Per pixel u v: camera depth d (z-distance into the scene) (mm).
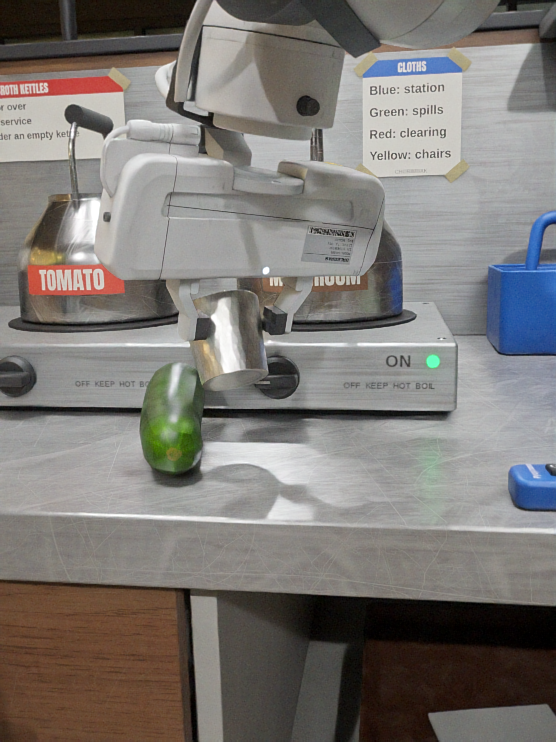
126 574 427
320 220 498
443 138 981
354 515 410
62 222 710
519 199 985
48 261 700
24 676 475
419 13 347
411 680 809
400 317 705
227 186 448
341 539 403
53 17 5077
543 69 949
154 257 441
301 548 408
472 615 918
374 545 401
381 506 422
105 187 426
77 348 628
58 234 705
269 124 435
